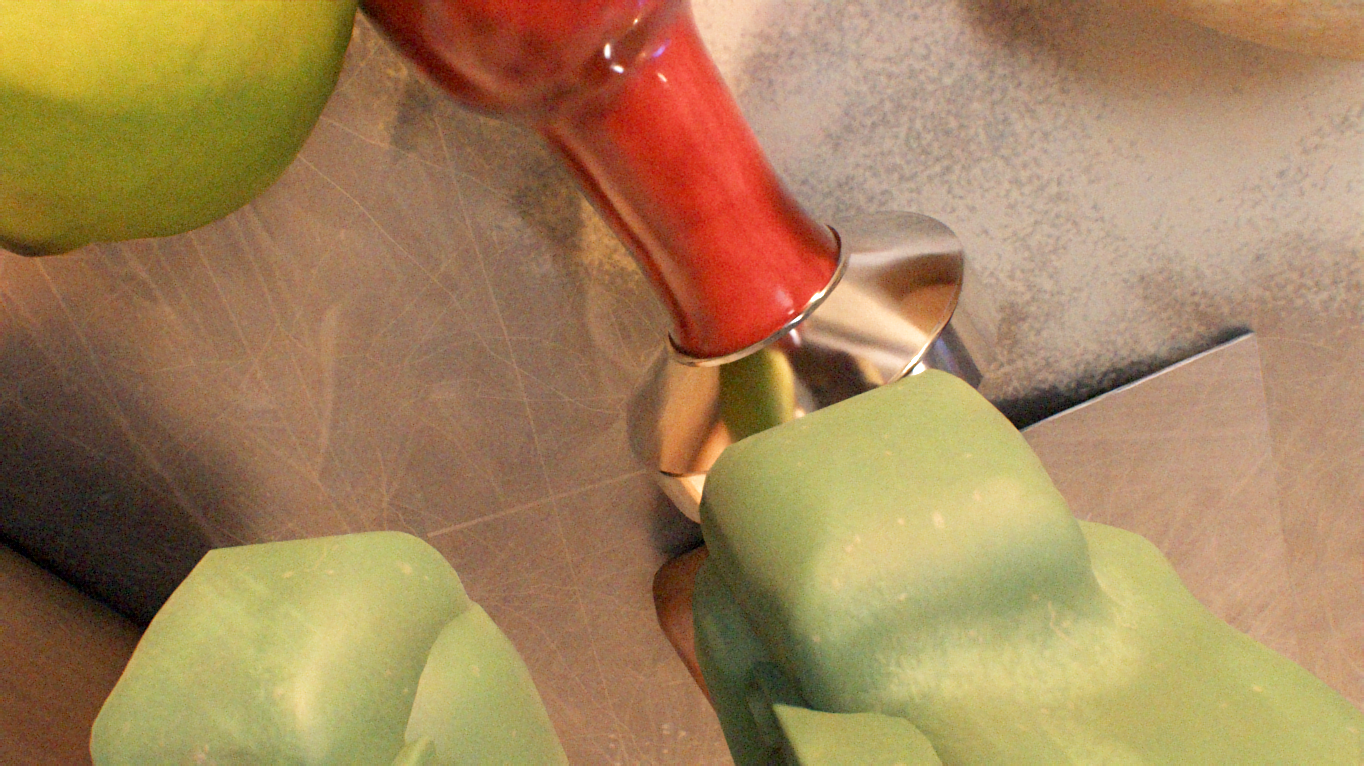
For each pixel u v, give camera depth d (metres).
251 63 0.123
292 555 0.061
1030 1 0.185
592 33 0.140
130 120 0.117
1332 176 0.209
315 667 0.055
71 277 0.201
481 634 0.063
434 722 0.058
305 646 0.056
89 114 0.115
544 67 0.142
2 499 0.228
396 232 0.200
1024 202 0.207
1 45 0.109
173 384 0.215
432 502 0.237
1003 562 0.051
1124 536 0.059
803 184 0.201
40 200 0.123
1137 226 0.211
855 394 0.160
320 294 0.206
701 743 0.291
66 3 0.109
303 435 0.224
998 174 0.203
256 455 0.226
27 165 0.118
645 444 0.181
